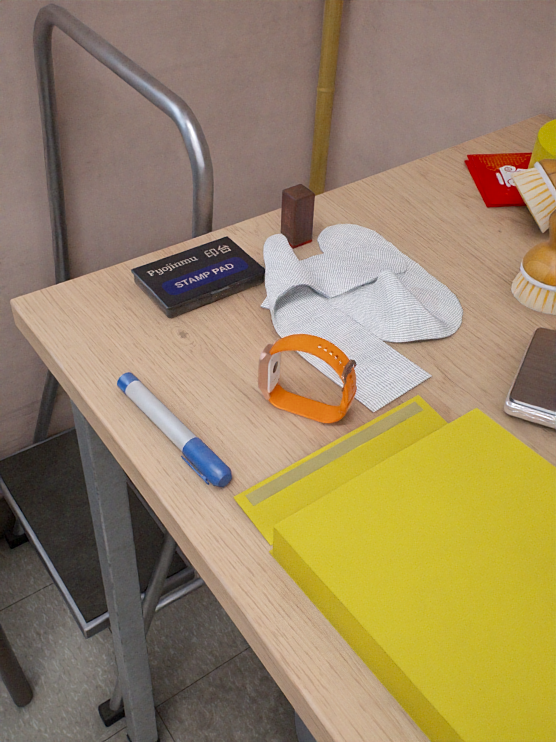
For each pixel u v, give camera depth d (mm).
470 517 549
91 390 676
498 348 727
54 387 1415
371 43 1280
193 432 644
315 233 857
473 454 590
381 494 561
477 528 543
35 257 1293
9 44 1097
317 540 532
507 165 953
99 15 1142
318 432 647
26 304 757
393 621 491
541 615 498
